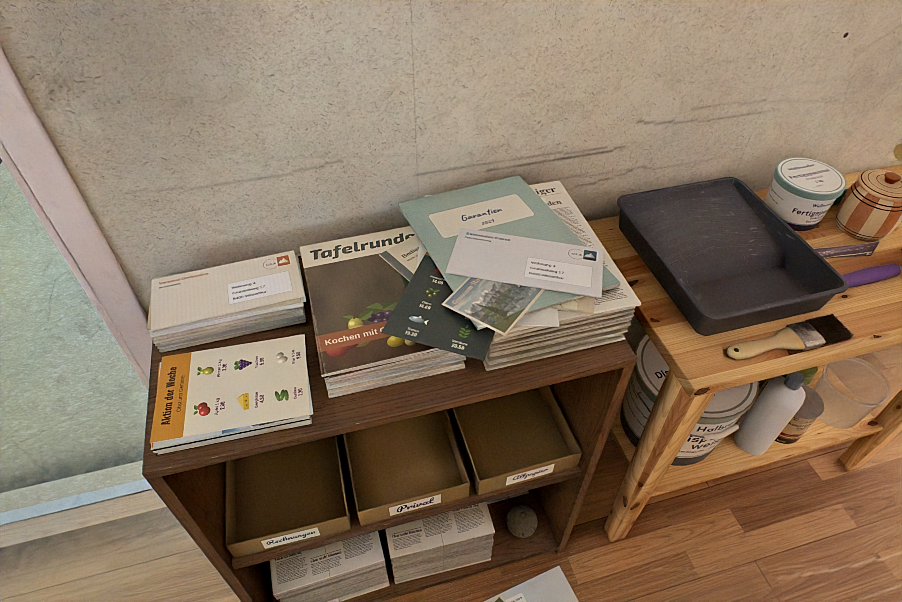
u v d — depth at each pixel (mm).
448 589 1443
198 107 861
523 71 963
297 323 965
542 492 1515
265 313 927
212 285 952
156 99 837
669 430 1106
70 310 2063
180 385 851
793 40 1066
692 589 1447
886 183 1127
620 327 910
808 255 1070
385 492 1171
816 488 1629
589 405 1101
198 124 879
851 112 1236
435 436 1258
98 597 1425
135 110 840
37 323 2021
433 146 1017
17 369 1888
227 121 887
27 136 813
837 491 1623
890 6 1072
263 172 963
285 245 1079
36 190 870
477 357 786
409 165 1030
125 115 841
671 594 1438
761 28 1030
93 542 1515
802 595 1439
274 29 814
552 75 983
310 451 1232
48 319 2034
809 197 1130
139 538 1523
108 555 1493
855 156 1339
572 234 957
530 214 994
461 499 1166
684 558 1497
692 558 1497
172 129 873
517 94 990
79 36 757
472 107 984
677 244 1114
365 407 859
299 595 1280
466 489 1140
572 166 1133
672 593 1440
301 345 903
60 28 745
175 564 1479
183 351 928
